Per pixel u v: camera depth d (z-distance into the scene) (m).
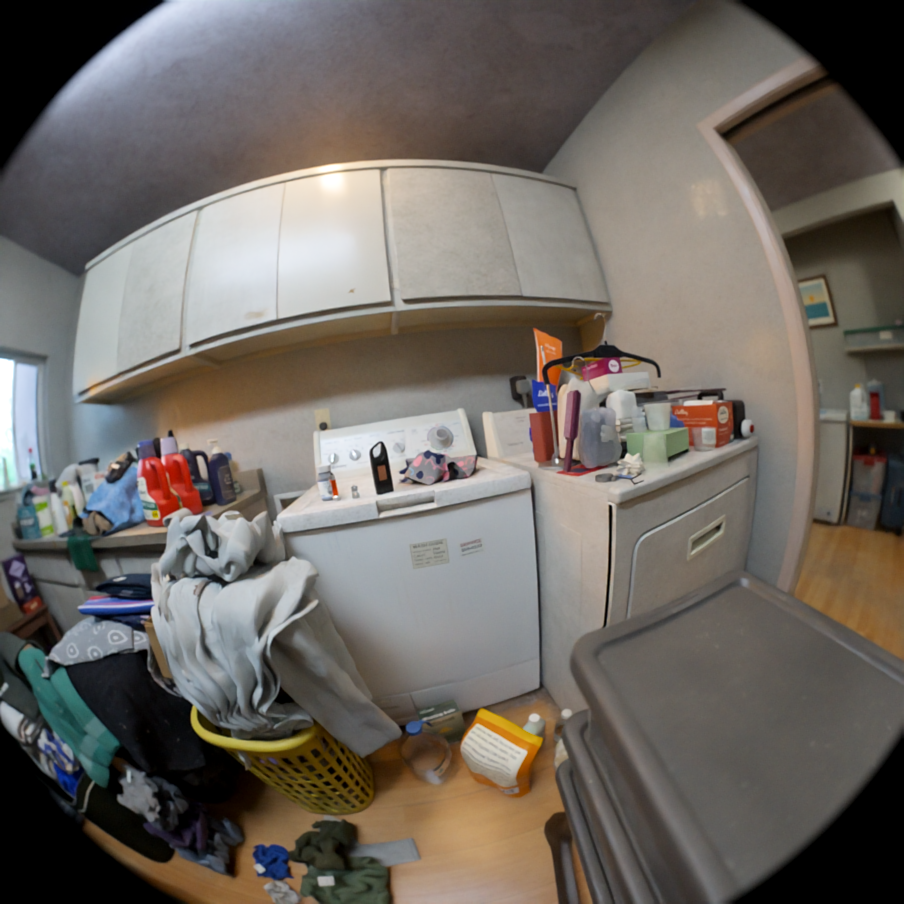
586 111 0.792
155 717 0.253
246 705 0.304
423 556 0.754
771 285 0.487
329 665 0.422
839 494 0.897
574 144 1.021
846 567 0.587
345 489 0.907
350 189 0.939
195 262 0.807
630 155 0.762
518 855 0.251
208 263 0.827
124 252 0.660
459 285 1.082
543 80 0.625
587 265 1.211
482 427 1.486
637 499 0.512
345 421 1.336
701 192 0.570
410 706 0.779
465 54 0.492
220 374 1.168
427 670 0.782
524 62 0.523
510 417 1.140
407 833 0.348
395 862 0.238
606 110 0.700
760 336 0.593
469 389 1.458
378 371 1.354
